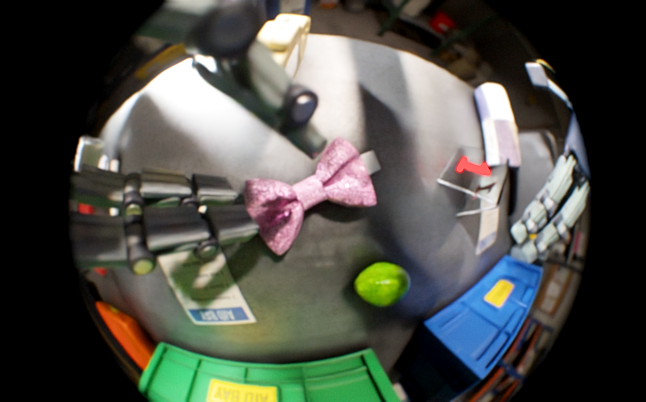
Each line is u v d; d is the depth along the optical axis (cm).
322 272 16.0
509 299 14.7
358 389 11.8
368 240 16.6
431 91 16.2
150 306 11.2
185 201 6.1
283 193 12.1
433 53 100.0
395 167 16.2
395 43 96.0
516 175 21.7
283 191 12.2
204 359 12.6
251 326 15.2
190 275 12.7
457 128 17.9
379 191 16.1
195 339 13.5
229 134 12.3
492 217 22.7
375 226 16.6
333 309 17.0
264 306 15.2
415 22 62.1
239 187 13.3
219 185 8.5
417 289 19.6
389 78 14.7
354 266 16.7
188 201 6.3
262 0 17.0
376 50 13.8
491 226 23.0
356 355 17.5
